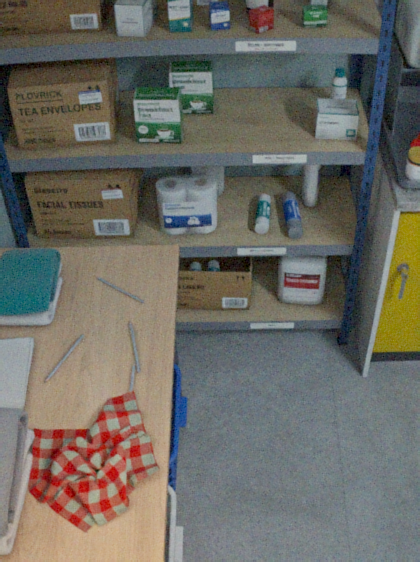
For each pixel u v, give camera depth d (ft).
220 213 8.868
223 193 9.128
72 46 6.629
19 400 5.796
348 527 7.894
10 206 8.043
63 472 5.330
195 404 9.140
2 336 6.344
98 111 7.419
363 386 9.228
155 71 8.336
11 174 8.345
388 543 7.727
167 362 6.096
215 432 8.845
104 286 6.723
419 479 8.261
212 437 8.797
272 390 9.246
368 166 7.590
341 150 7.501
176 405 7.546
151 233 8.663
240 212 8.868
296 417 8.950
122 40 6.627
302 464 8.489
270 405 9.089
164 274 6.803
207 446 8.712
